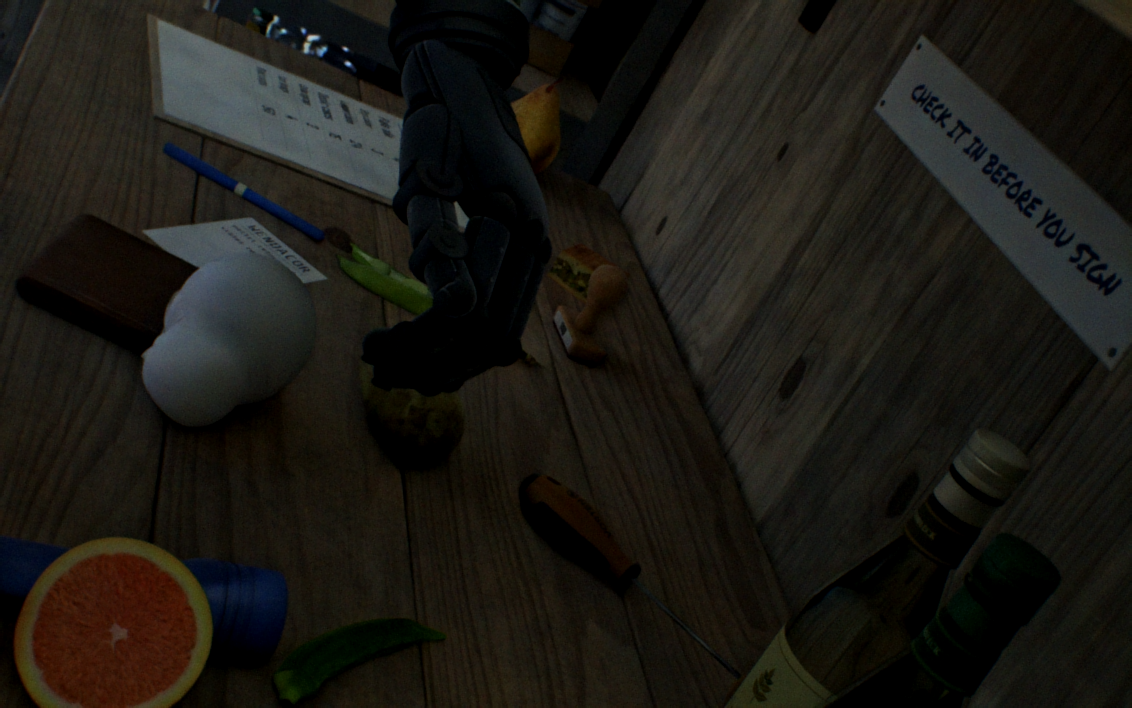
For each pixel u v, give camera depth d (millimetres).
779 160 1358
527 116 1511
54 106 1131
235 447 875
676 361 1341
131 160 1121
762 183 1372
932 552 694
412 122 654
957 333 1028
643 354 1315
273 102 1355
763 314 1282
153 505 792
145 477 808
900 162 1173
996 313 997
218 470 847
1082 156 976
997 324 992
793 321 1232
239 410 910
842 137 1270
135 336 898
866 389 1102
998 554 581
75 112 1141
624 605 953
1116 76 974
